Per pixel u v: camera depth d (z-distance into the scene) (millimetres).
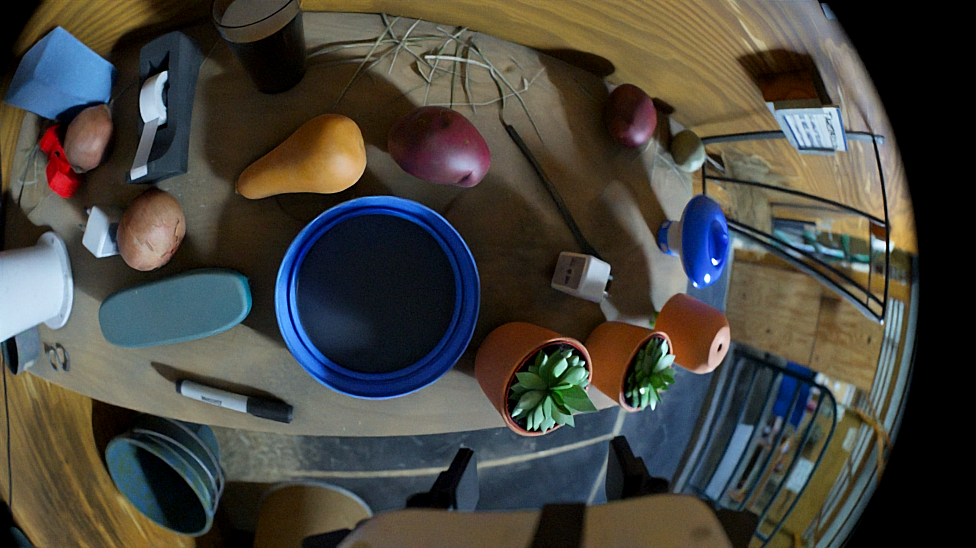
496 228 339
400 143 248
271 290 294
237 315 243
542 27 266
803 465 1946
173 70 184
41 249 165
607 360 326
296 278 290
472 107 311
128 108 209
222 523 1059
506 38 304
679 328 335
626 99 293
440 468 1380
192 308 231
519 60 314
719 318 297
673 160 397
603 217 373
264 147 270
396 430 349
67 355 220
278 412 296
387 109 293
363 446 1269
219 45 229
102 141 176
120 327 210
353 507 1212
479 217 333
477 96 311
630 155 372
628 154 371
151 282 217
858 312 554
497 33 296
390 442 1295
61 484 203
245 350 295
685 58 222
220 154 258
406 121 250
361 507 1267
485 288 347
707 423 1931
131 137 219
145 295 216
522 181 338
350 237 301
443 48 290
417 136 240
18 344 140
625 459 103
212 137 252
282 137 272
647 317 421
